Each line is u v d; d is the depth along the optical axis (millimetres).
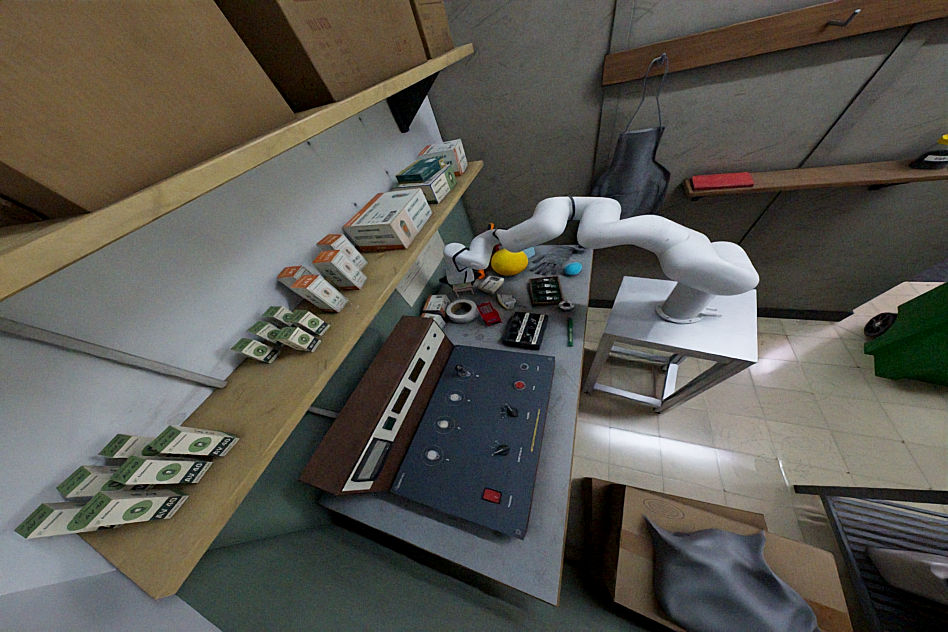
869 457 1085
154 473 335
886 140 800
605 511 929
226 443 395
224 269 489
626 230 585
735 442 1211
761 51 693
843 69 702
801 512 1026
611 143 977
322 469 531
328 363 475
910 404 1167
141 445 367
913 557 748
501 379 779
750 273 572
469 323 1057
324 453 553
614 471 1237
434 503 609
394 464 661
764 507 1056
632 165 956
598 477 1235
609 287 1675
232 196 486
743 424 1250
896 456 1071
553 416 754
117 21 216
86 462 372
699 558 599
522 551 581
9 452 318
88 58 204
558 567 553
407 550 760
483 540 607
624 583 664
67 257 194
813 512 1019
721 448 1208
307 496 717
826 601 584
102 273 364
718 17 676
